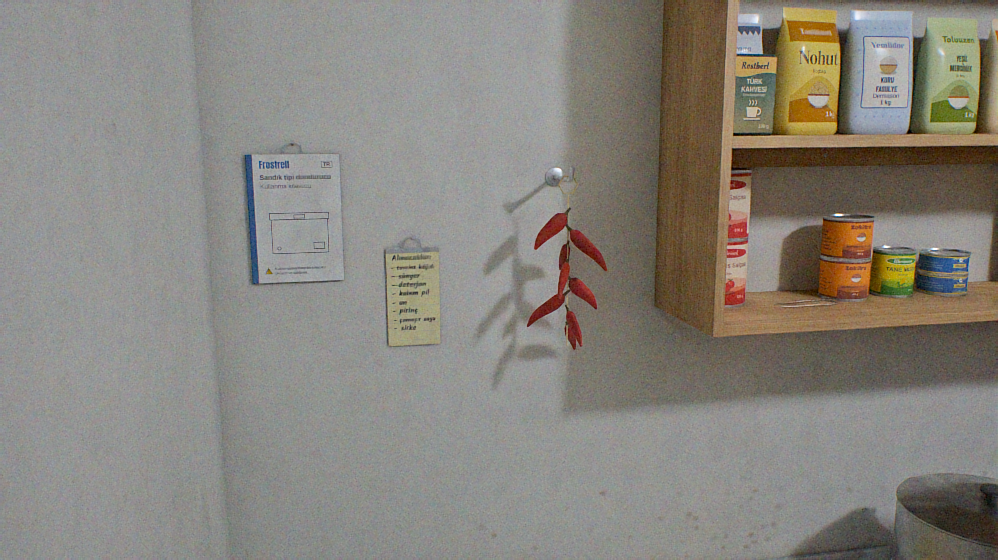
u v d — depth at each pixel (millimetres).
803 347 1579
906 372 1636
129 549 766
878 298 1468
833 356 1596
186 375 1088
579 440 1520
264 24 1283
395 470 1459
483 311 1438
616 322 1492
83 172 672
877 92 1406
